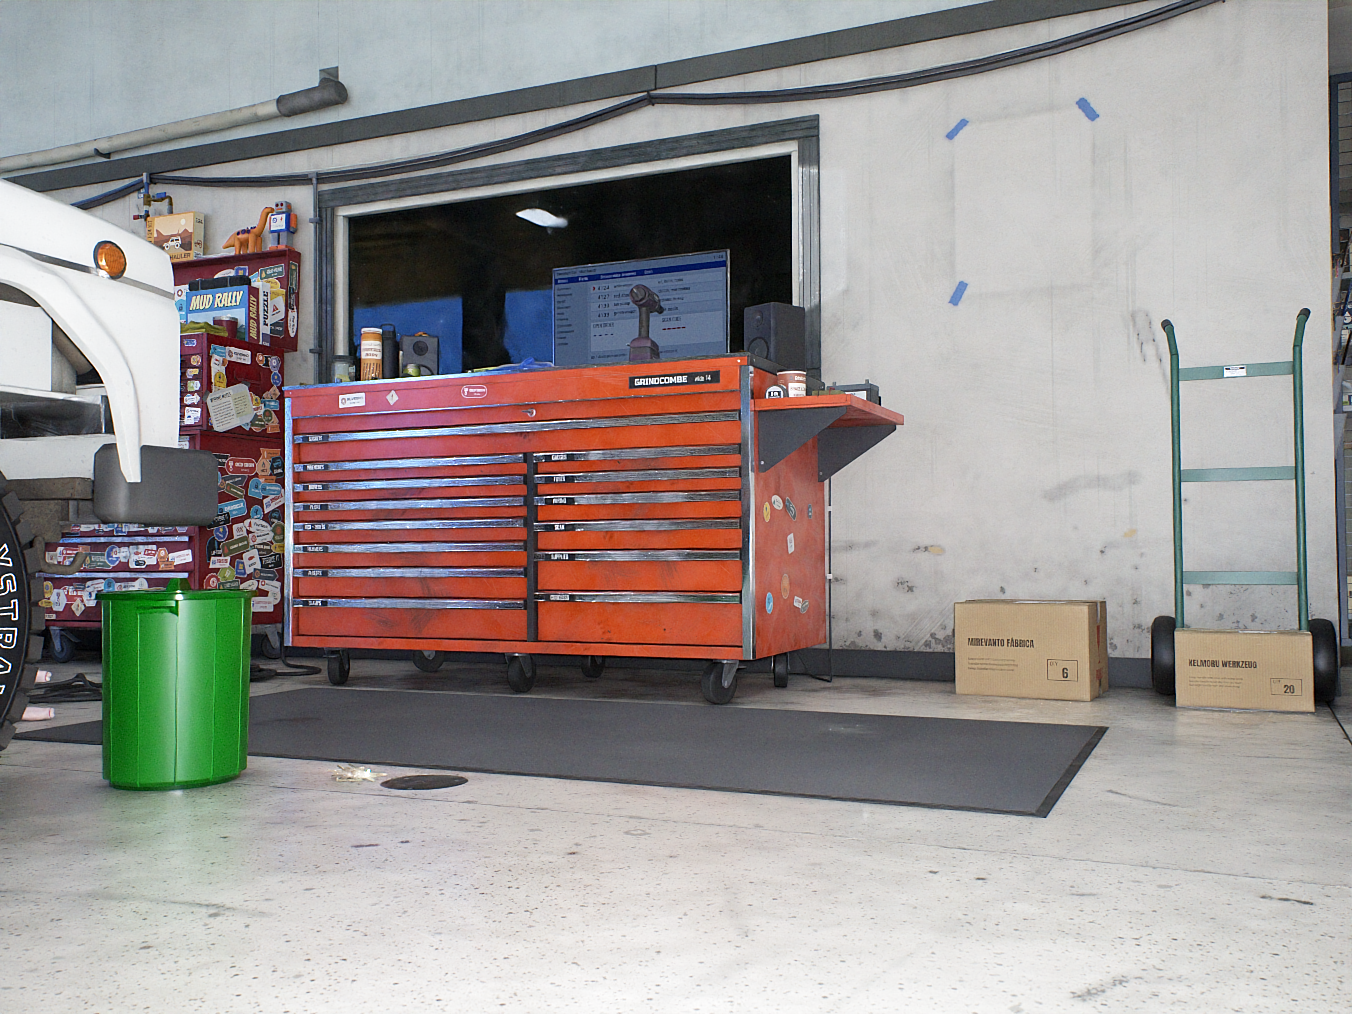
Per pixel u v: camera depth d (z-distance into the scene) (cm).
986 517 445.8
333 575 433.7
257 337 556.7
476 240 766.6
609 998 131.6
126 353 219.2
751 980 136.8
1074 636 387.3
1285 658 359.4
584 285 467.9
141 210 618.4
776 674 422.3
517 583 406.8
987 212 449.0
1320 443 403.7
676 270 452.5
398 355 472.0
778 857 191.0
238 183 589.1
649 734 316.0
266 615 547.6
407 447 426.3
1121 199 430.5
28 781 262.9
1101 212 433.1
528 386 402.6
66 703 400.4
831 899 168.0
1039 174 442.0
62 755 296.3
